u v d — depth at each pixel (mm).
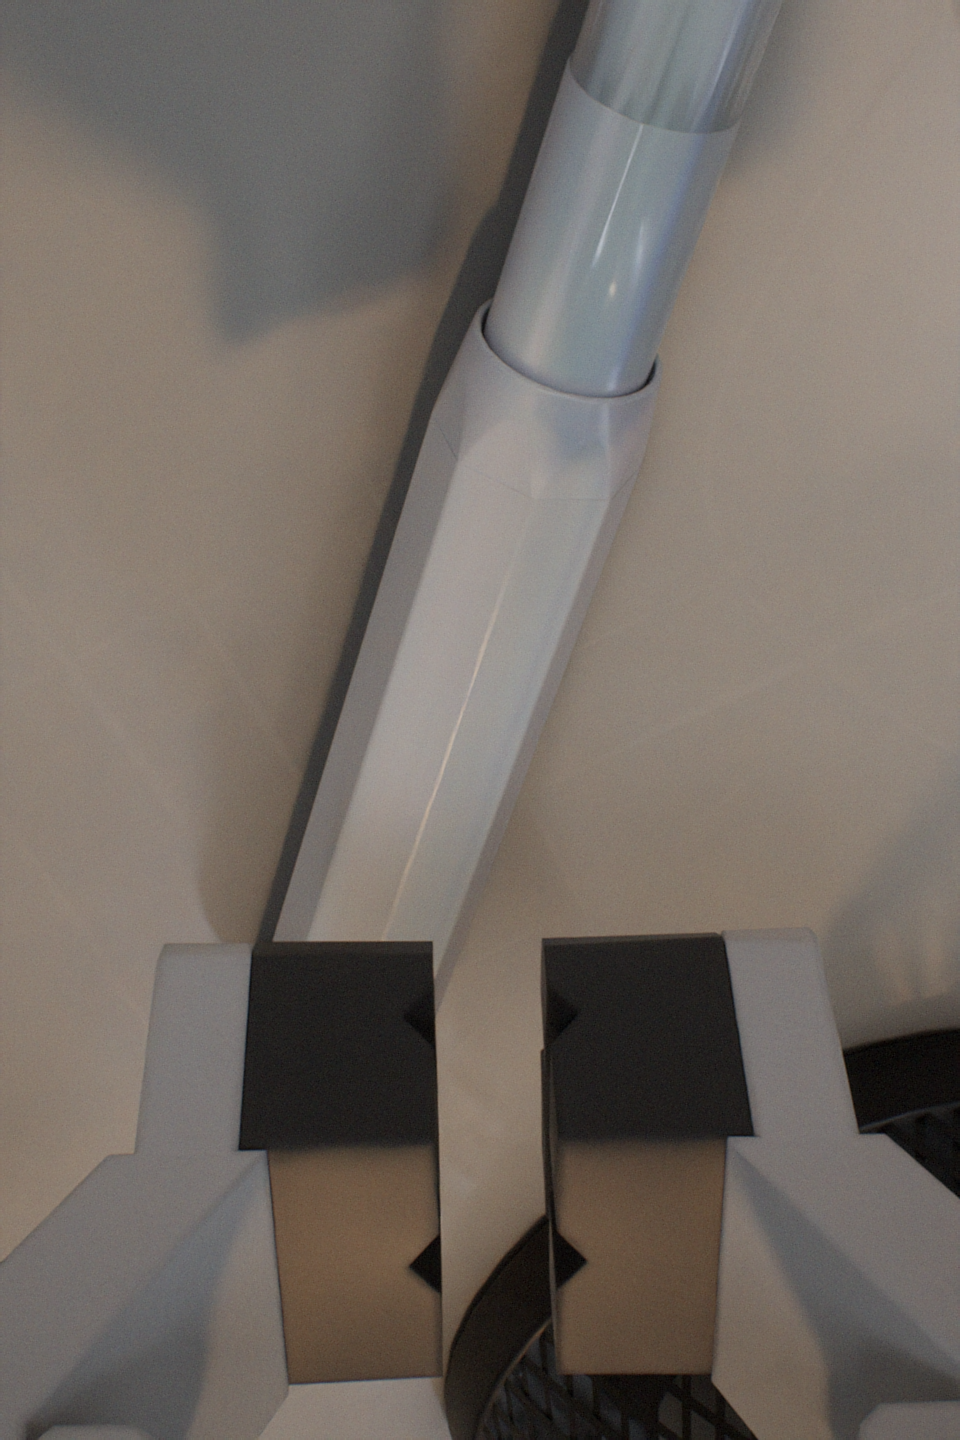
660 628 187
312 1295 127
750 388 173
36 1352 109
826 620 193
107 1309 111
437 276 158
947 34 158
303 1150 120
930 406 180
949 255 171
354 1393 250
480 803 173
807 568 188
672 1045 125
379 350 160
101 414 156
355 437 164
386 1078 124
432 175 152
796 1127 121
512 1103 224
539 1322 235
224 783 183
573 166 144
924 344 176
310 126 147
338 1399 250
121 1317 111
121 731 176
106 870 185
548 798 196
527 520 156
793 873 214
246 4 140
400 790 172
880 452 182
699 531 181
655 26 137
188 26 140
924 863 219
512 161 153
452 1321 247
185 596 169
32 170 143
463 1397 247
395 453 167
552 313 149
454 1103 221
